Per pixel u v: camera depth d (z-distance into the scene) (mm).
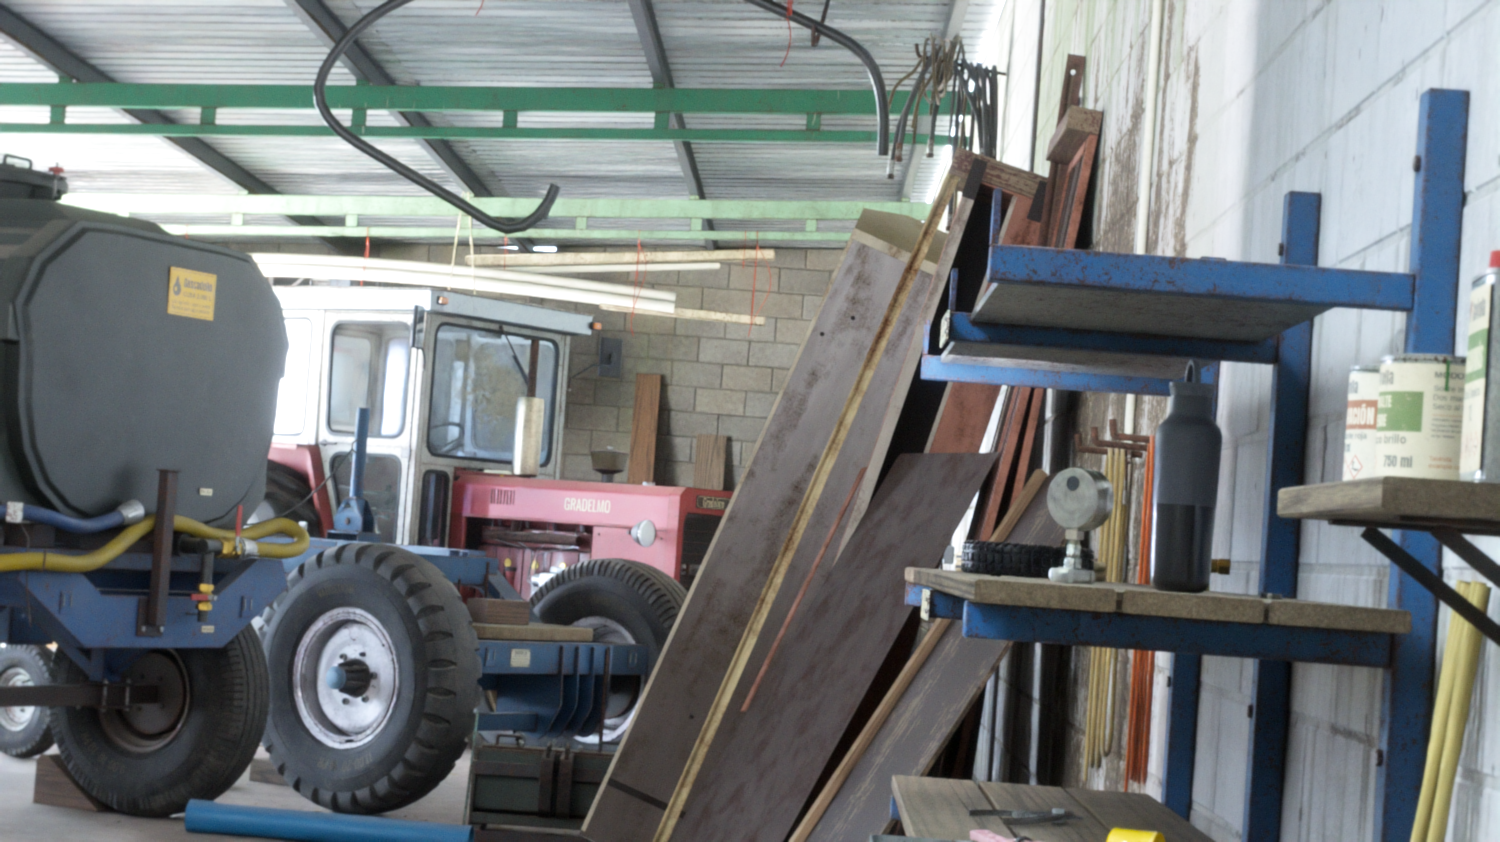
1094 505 3616
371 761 11520
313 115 16570
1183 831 4394
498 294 23481
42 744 13016
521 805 11304
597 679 12462
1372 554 3527
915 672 7335
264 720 10974
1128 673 6011
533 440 15887
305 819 10582
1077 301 3656
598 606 12975
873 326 9647
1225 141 5117
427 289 15690
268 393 10739
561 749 11528
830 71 14861
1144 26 6645
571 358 23451
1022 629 3148
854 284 9652
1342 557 3721
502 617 12336
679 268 19105
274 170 19047
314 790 11695
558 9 13240
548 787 11091
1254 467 4513
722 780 8041
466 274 19008
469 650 11489
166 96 14437
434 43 14150
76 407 9765
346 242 23305
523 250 22674
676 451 23397
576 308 23469
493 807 11302
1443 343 3148
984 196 8538
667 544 15153
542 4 13096
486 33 13866
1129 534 6181
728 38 13900
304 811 10620
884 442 8270
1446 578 3126
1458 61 3237
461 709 11437
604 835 9562
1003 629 3148
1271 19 4677
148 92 14439
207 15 13478
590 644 12356
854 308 9649
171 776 10909
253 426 10661
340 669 11607
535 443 15894
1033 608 3148
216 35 13995
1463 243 3146
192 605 10275
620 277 23468
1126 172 6785
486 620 12265
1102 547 6065
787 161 18281
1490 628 2754
